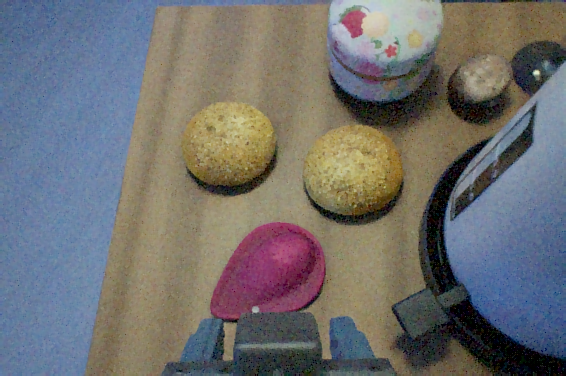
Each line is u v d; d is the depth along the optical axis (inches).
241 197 16.19
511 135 10.26
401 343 14.13
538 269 9.93
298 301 14.63
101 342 14.89
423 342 14.09
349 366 6.72
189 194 16.39
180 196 16.40
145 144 17.23
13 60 64.67
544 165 8.81
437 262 14.16
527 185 9.39
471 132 16.31
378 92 15.73
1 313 52.49
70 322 51.49
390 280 14.80
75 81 62.57
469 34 17.69
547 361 13.13
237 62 18.13
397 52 14.29
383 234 15.33
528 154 9.33
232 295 14.91
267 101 17.42
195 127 15.85
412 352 14.02
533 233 9.57
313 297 14.62
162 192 16.51
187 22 19.01
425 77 16.09
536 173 9.07
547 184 8.80
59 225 55.58
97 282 52.79
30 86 62.91
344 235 15.42
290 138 16.81
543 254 9.57
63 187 57.27
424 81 17.16
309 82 17.55
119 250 15.90
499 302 11.82
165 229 16.02
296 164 16.45
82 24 65.85
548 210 8.95
